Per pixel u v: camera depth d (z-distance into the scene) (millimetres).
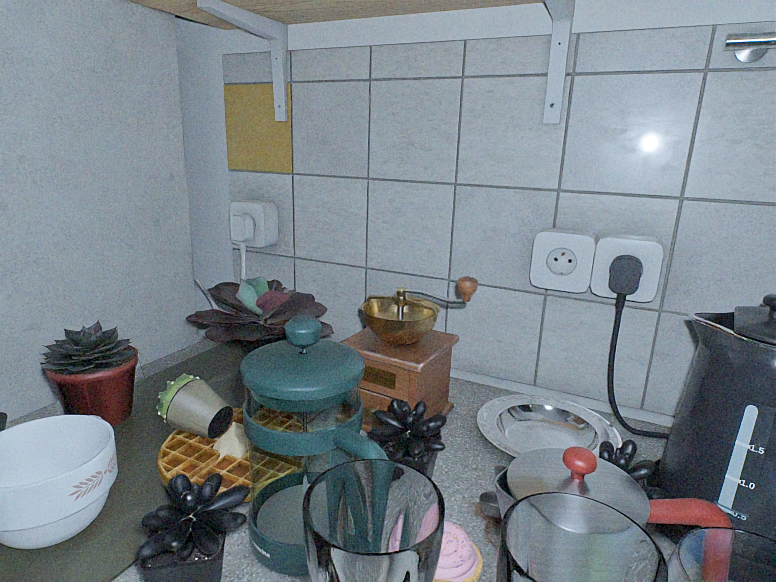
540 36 667
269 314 794
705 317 512
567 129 682
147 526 393
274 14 765
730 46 547
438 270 810
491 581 443
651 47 617
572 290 689
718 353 468
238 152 929
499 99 708
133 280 856
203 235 1029
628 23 629
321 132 844
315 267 914
